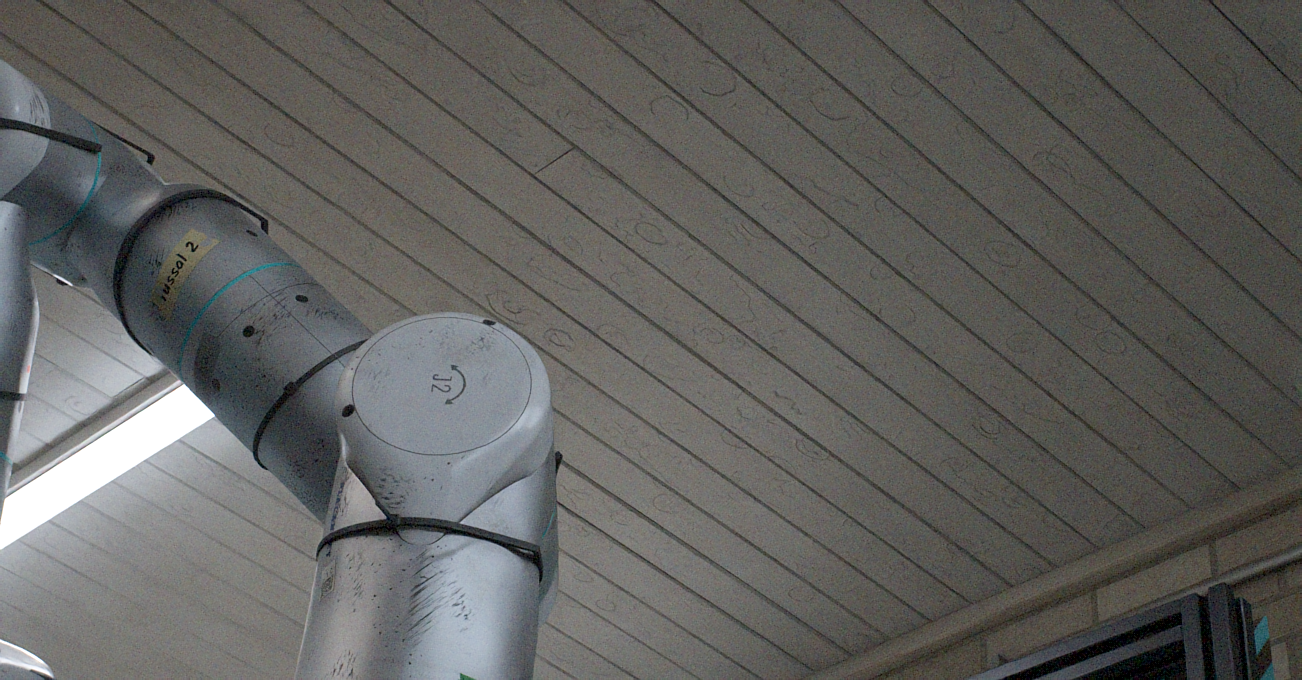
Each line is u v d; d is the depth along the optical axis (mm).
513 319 3603
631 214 3403
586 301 3557
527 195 3391
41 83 3289
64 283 1658
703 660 4284
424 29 3166
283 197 3430
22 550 4158
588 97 3235
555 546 1417
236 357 1456
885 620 4149
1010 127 3227
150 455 3923
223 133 3340
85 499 4030
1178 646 1890
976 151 3264
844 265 3458
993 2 3060
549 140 3303
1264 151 3230
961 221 3371
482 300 3574
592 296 3548
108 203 1557
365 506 1288
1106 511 3864
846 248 3430
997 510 3883
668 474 3871
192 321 1477
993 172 3293
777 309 3539
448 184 3384
